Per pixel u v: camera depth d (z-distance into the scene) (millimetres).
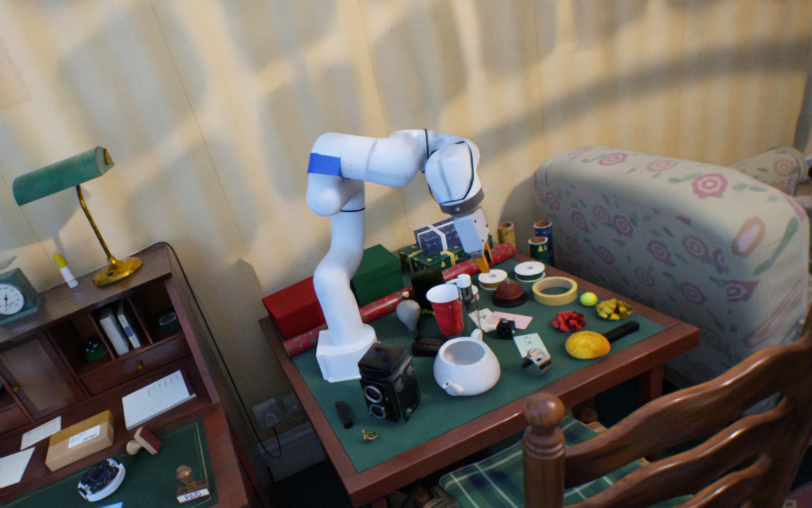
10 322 1236
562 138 1636
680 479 585
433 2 1374
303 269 1587
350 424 1025
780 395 647
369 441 980
